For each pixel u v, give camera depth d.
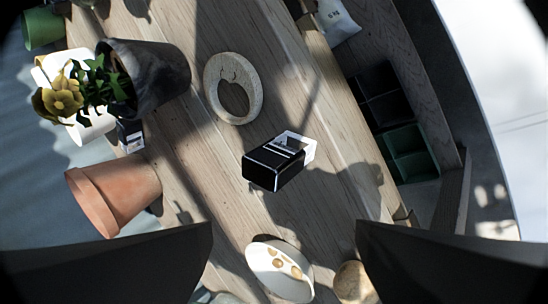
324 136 0.224
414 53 0.674
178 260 0.068
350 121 0.314
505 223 0.867
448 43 0.741
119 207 0.418
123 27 0.330
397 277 0.062
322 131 0.223
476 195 0.895
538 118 0.115
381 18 0.679
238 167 0.321
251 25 0.214
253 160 0.198
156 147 0.433
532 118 0.117
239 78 0.236
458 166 0.738
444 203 0.628
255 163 0.196
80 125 0.428
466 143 0.842
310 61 0.227
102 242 0.052
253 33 0.217
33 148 0.497
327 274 0.316
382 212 0.251
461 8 0.115
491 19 0.109
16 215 0.451
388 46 0.705
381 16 0.677
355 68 0.791
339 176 0.235
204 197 0.414
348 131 0.242
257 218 0.350
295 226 0.308
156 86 0.247
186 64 0.280
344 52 0.787
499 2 0.103
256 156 0.203
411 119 0.716
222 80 0.266
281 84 0.225
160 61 0.251
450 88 0.797
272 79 0.228
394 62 0.716
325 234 0.283
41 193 0.486
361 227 0.085
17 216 0.452
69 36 0.460
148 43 0.253
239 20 0.219
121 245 0.050
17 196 0.450
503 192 0.830
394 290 0.063
